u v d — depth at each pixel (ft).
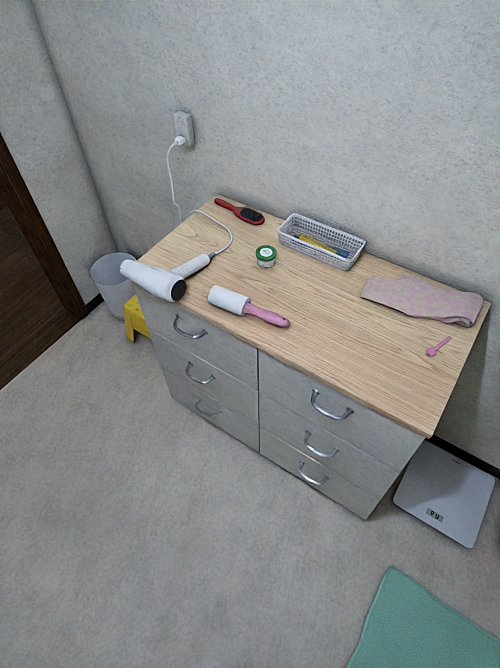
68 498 5.363
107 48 4.258
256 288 3.880
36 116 5.003
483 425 4.890
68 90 5.045
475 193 3.181
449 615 4.501
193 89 4.006
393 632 4.430
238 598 4.671
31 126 5.006
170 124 4.483
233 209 4.515
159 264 4.098
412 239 3.763
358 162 3.556
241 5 3.215
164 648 4.410
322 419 3.856
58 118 5.243
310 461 4.692
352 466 4.168
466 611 4.543
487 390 4.481
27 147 5.078
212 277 3.977
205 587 4.742
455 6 2.501
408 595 4.624
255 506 5.259
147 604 4.653
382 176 3.519
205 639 4.451
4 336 6.955
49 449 5.763
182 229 4.405
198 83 3.927
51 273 6.419
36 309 7.294
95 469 5.583
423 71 2.830
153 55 3.998
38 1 4.348
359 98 3.193
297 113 3.568
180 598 4.682
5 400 6.233
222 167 4.480
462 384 4.634
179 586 4.753
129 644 4.436
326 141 3.592
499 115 2.753
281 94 3.532
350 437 3.785
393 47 2.834
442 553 4.891
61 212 5.884
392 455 3.578
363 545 4.965
